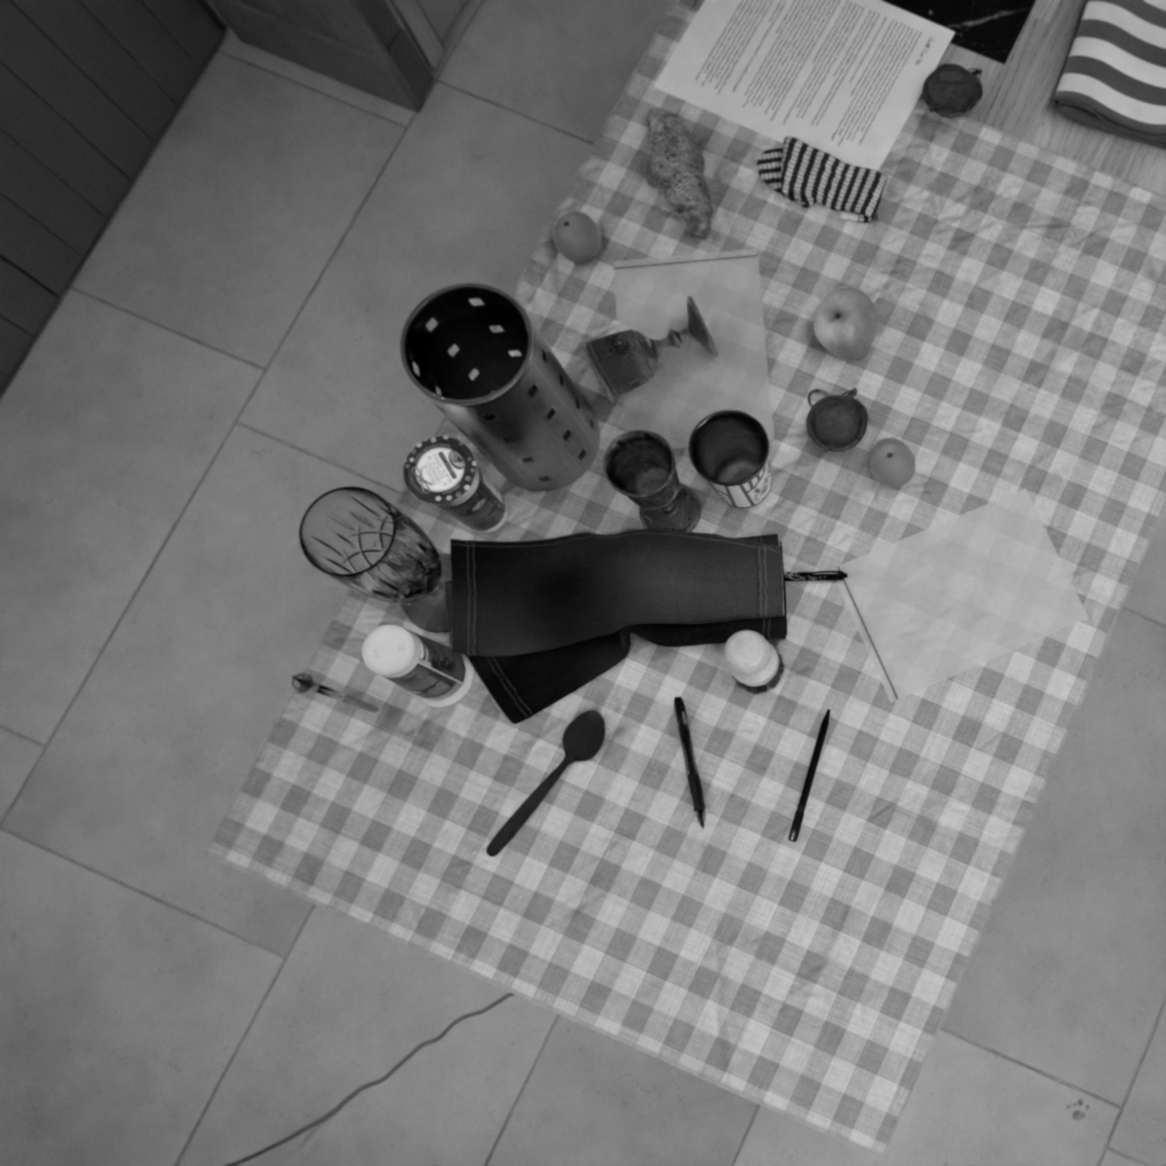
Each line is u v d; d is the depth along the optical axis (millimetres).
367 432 2130
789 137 1199
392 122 2238
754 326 1195
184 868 1996
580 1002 1081
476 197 2211
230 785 2021
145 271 2177
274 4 2083
